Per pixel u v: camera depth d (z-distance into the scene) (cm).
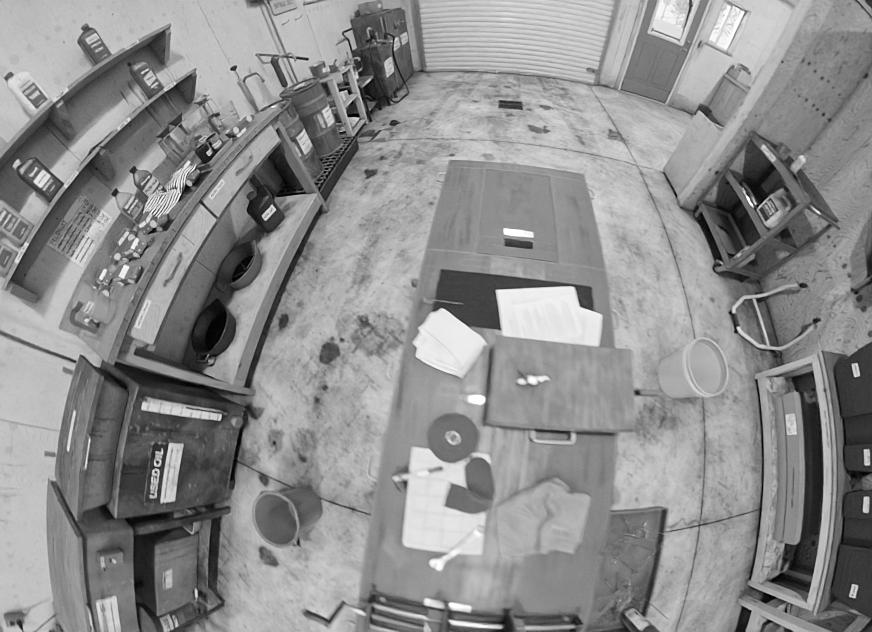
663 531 51.1
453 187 109.1
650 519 55.5
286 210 163.1
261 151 107.5
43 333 37.3
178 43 59.3
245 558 90.4
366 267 161.5
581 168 192.2
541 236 94.8
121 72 40.1
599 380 59.1
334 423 123.6
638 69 242.8
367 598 49.3
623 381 58.3
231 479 108.5
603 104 255.4
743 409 102.9
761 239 96.4
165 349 108.5
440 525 58.6
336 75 169.7
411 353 79.7
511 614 42.1
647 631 30.7
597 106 251.4
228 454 106.2
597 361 61.2
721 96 205.3
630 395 56.6
